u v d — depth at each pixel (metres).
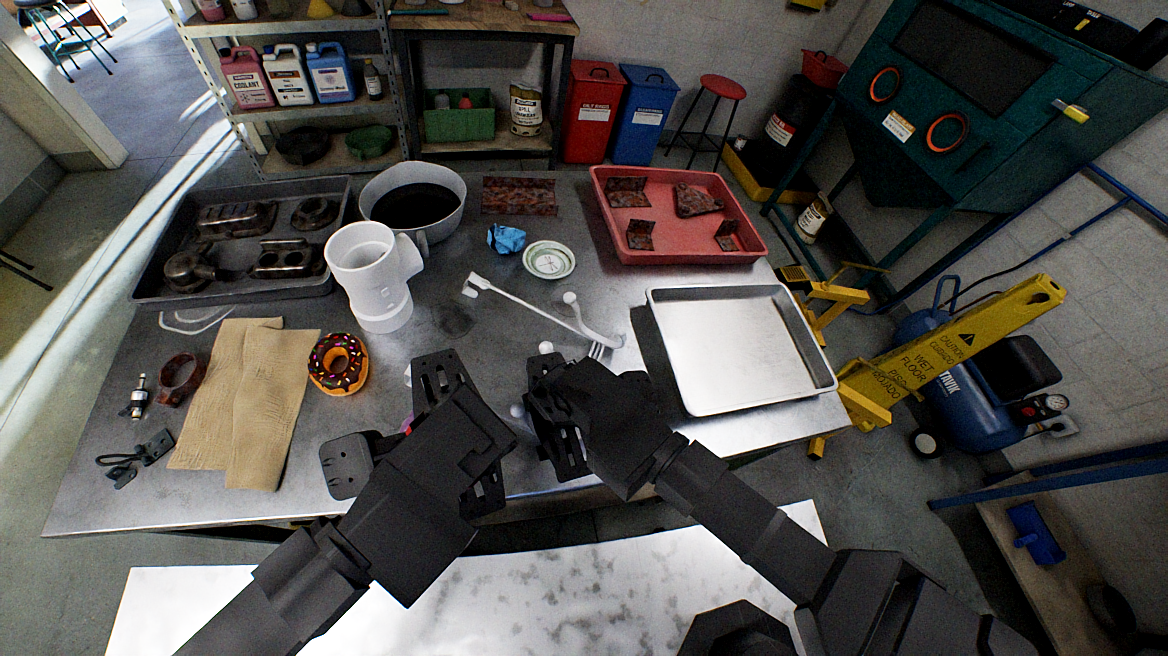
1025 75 1.263
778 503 1.416
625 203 0.842
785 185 2.173
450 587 0.496
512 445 0.229
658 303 0.706
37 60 1.449
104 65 2.453
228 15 1.331
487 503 0.318
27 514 1.004
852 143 1.735
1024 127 0.997
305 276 0.631
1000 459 1.538
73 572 0.953
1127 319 1.103
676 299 0.713
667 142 2.674
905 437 1.653
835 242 2.397
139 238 1.674
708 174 0.903
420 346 0.604
